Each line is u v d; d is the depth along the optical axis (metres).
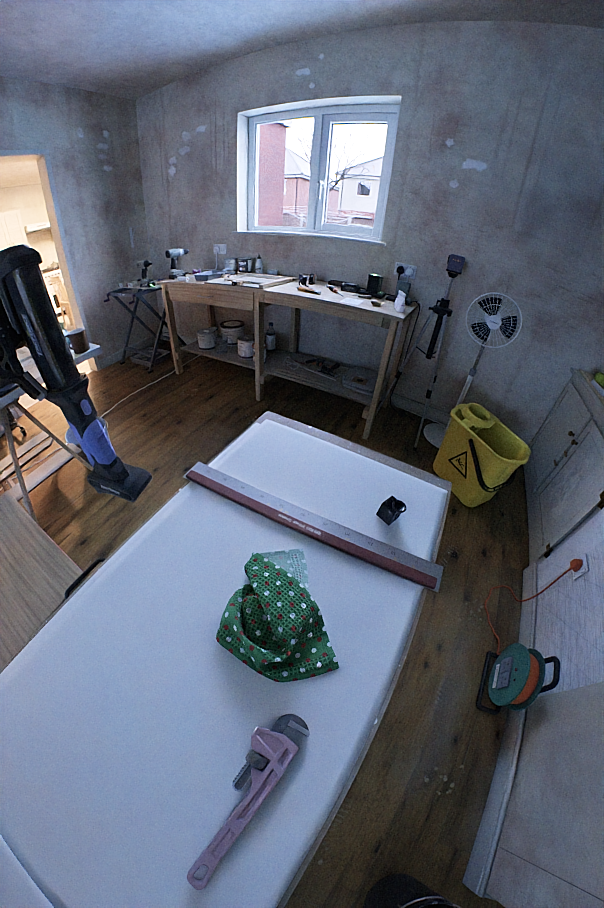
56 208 1.511
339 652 0.419
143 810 0.230
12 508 0.614
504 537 1.444
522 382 1.690
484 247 1.325
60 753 0.259
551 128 0.725
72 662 0.360
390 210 1.448
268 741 0.305
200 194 1.882
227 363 2.737
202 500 0.625
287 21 0.717
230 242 2.089
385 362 1.579
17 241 3.175
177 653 0.400
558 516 1.189
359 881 0.451
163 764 0.280
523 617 1.086
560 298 1.252
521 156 0.893
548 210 1.000
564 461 1.292
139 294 2.107
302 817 0.245
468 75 0.730
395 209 1.430
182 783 0.265
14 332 0.252
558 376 1.520
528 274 1.281
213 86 1.210
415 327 1.878
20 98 0.843
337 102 1.129
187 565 0.514
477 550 1.385
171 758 0.288
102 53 0.782
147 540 0.543
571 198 0.894
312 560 0.538
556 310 1.305
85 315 2.250
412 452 1.924
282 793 0.268
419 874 0.451
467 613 1.144
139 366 2.687
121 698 0.337
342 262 1.826
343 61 0.896
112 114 1.362
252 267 2.163
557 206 0.960
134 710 0.328
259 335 1.890
